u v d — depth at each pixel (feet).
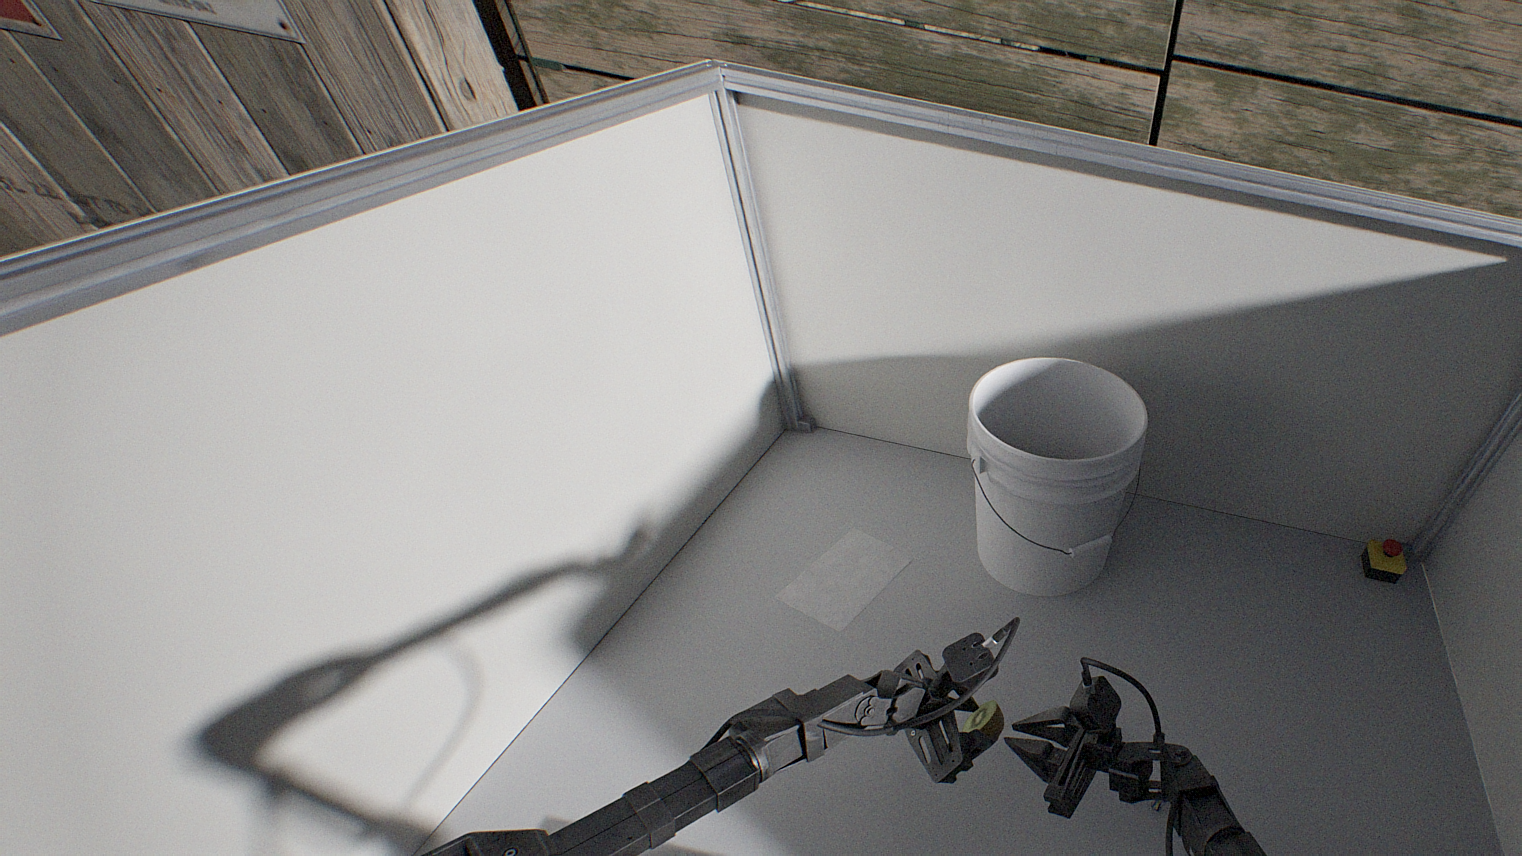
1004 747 3.404
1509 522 3.906
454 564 2.637
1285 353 4.013
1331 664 4.073
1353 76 3.165
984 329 4.237
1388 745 3.719
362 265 2.122
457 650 2.728
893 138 3.545
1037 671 3.754
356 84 3.584
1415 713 3.898
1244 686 3.871
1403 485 4.526
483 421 2.630
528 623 3.047
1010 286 4.009
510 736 3.081
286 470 2.041
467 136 2.314
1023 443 4.363
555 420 2.959
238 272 1.841
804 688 3.488
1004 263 3.917
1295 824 3.321
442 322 2.399
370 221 2.119
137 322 1.677
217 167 4.060
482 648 2.840
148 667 1.831
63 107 3.941
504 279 2.592
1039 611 4.061
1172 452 4.655
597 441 3.219
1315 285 3.708
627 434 3.403
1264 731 3.676
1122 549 4.538
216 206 1.747
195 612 1.903
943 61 3.379
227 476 1.909
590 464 3.207
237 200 1.784
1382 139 3.322
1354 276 3.641
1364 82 3.175
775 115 3.563
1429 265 3.539
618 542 3.503
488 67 3.773
